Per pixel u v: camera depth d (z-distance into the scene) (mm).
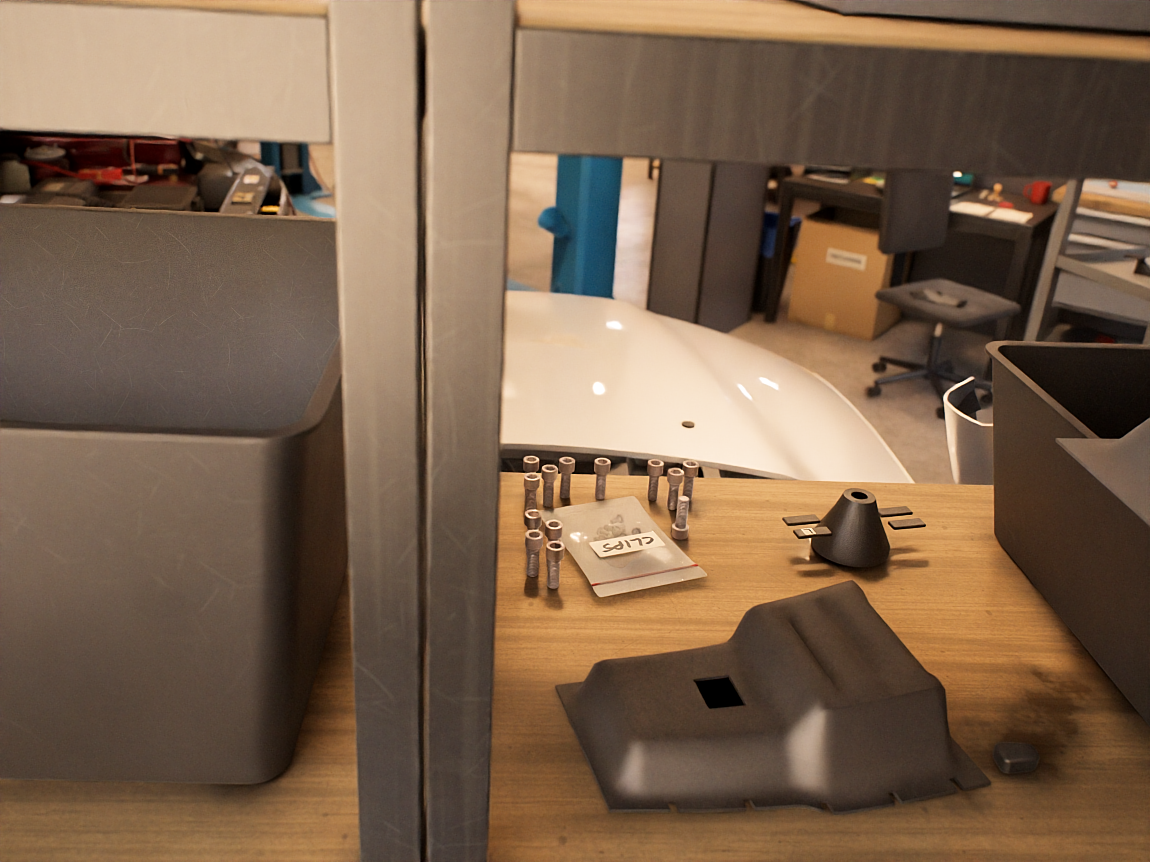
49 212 1037
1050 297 3133
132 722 745
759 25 514
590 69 494
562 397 2109
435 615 618
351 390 555
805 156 516
